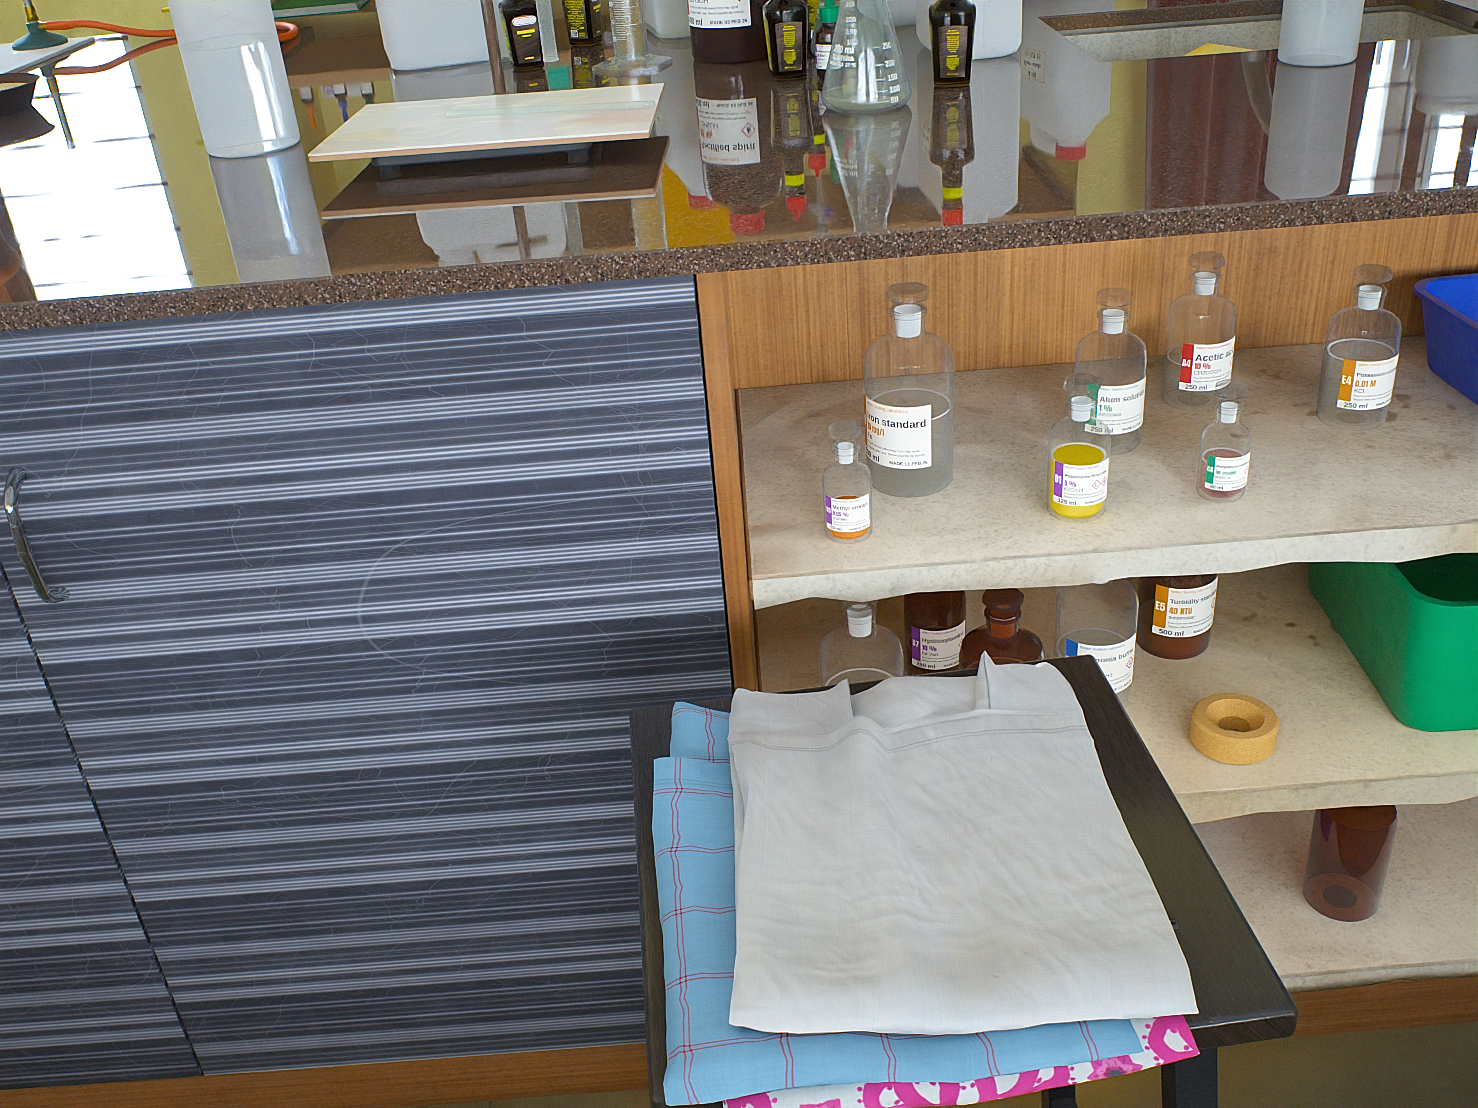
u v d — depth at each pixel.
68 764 1.212
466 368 1.042
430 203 1.145
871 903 0.762
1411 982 1.413
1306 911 1.479
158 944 1.321
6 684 1.168
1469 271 1.463
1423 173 1.022
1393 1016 1.438
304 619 1.146
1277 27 1.727
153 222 1.158
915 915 0.754
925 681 0.951
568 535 1.116
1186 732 1.360
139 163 1.357
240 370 1.036
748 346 1.477
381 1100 1.445
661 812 0.849
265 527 1.102
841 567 1.153
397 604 1.142
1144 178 1.060
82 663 1.160
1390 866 1.527
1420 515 1.159
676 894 0.793
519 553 1.122
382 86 1.616
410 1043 1.400
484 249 1.021
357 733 1.206
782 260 0.997
